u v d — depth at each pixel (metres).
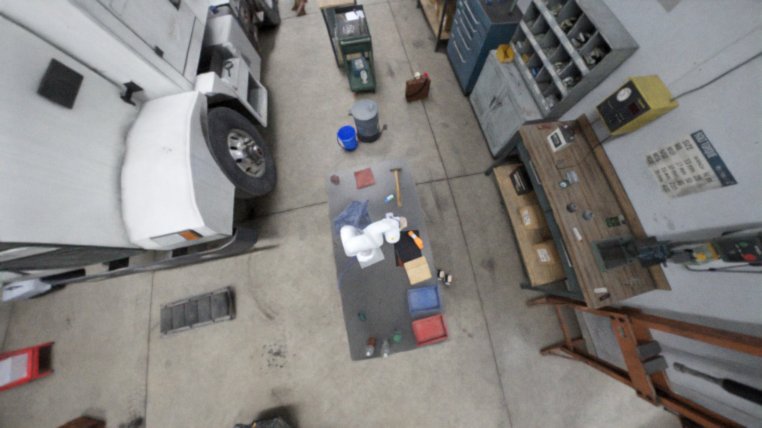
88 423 1.729
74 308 2.071
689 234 1.102
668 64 1.039
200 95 1.371
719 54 0.858
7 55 0.781
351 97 2.797
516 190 2.174
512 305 2.101
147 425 1.790
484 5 1.896
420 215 1.462
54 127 0.911
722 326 1.016
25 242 0.830
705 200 1.011
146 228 1.209
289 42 3.129
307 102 2.783
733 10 0.790
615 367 1.476
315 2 3.413
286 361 1.966
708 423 0.912
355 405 1.868
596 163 1.535
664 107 1.008
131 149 1.210
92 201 1.045
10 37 0.792
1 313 1.991
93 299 2.099
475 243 2.272
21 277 1.307
